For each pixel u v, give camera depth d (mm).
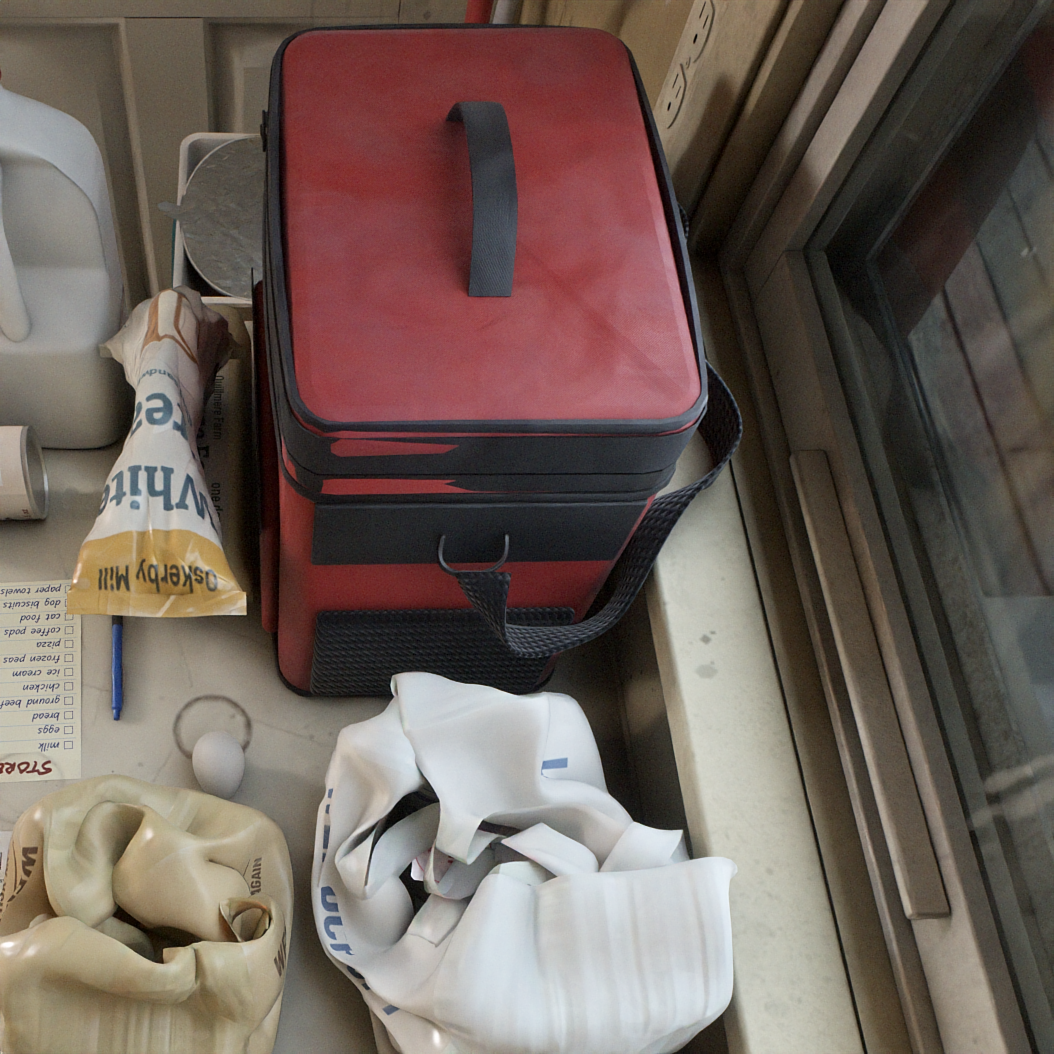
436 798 591
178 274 909
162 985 494
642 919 446
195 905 542
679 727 508
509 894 479
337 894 598
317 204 478
